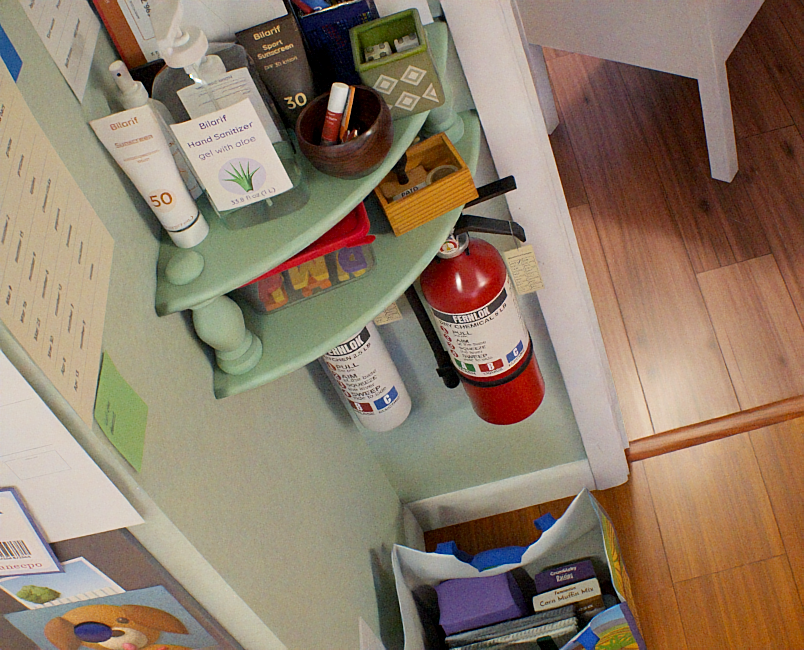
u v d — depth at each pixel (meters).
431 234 1.245
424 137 1.330
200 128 1.022
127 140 1.050
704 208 2.303
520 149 1.390
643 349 2.134
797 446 1.905
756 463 1.911
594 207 2.397
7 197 0.848
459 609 1.691
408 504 1.979
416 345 1.671
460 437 1.849
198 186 1.172
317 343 1.196
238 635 1.169
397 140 1.141
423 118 1.157
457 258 1.420
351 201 1.108
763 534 1.825
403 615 1.582
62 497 0.935
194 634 1.133
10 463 0.894
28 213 0.878
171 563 1.050
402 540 1.907
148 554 1.025
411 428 1.820
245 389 1.193
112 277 1.014
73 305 0.918
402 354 1.683
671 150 2.433
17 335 0.811
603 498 1.964
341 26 1.160
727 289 2.159
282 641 1.191
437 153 1.289
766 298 2.118
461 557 1.714
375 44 1.167
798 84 2.443
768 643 1.705
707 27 2.032
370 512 1.739
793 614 1.721
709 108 2.195
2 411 0.845
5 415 0.848
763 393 1.992
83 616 1.091
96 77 1.095
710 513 1.881
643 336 2.153
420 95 1.138
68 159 0.982
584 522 1.659
